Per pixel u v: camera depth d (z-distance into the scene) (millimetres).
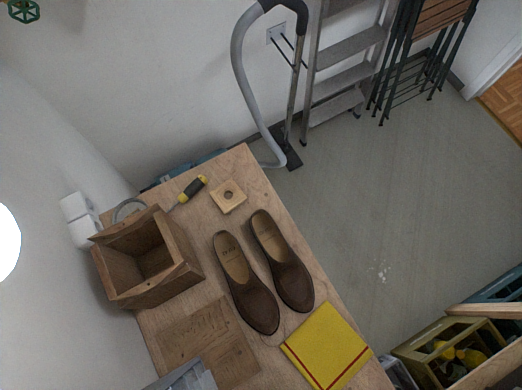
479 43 1878
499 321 1623
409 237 1818
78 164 1052
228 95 1530
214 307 847
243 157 1012
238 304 831
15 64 912
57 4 837
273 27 1295
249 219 943
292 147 1998
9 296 459
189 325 833
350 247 1805
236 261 878
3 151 642
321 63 1459
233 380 789
